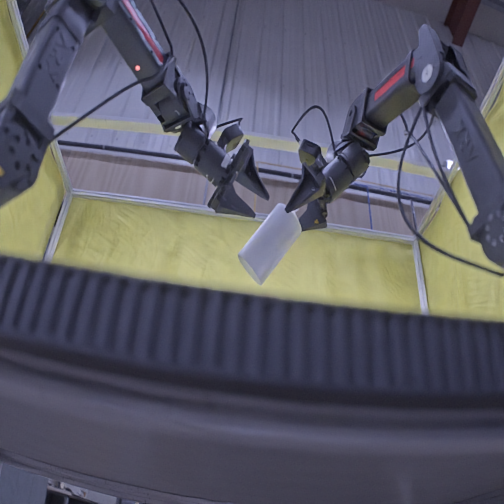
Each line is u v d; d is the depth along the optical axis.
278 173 2.855
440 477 0.538
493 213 0.378
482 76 4.161
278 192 2.845
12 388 0.221
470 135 0.452
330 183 0.773
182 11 3.885
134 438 0.437
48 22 0.428
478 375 0.212
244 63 3.562
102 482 0.937
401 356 0.212
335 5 4.321
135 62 0.621
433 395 0.202
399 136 3.358
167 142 2.960
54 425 0.466
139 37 0.590
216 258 1.360
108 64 3.361
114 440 0.469
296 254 1.410
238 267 1.364
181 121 0.710
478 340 0.220
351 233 1.439
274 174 2.860
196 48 3.597
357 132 0.784
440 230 1.306
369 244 1.454
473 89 0.522
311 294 1.326
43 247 1.277
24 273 0.213
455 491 0.696
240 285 1.331
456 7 4.390
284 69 3.591
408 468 0.468
